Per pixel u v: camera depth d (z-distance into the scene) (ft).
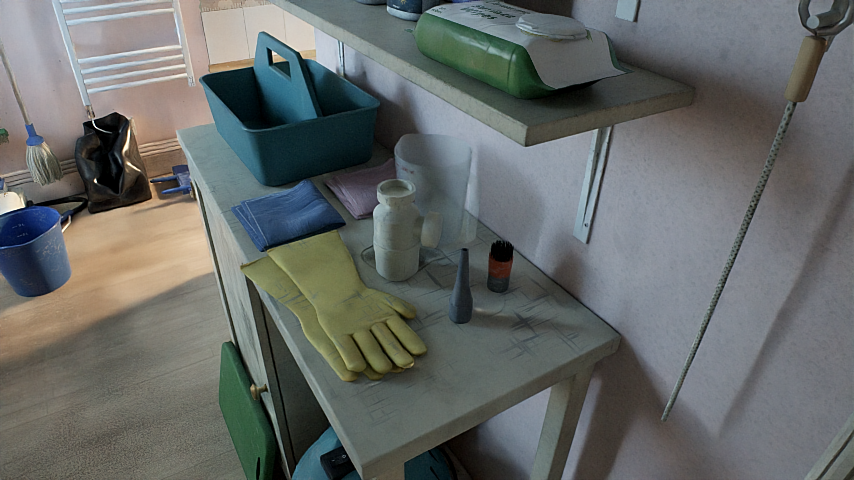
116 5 7.560
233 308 4.454
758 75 1.522
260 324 3.325
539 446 2.719
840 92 1.349
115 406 5.363
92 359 5.868
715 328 1.896
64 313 6.459
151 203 8.613
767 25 1.458
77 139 8.129
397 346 2.178
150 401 5.432
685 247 1.914
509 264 2.439
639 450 2.422
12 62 7.475
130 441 5.037
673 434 2.212
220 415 5.323
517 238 2.782
